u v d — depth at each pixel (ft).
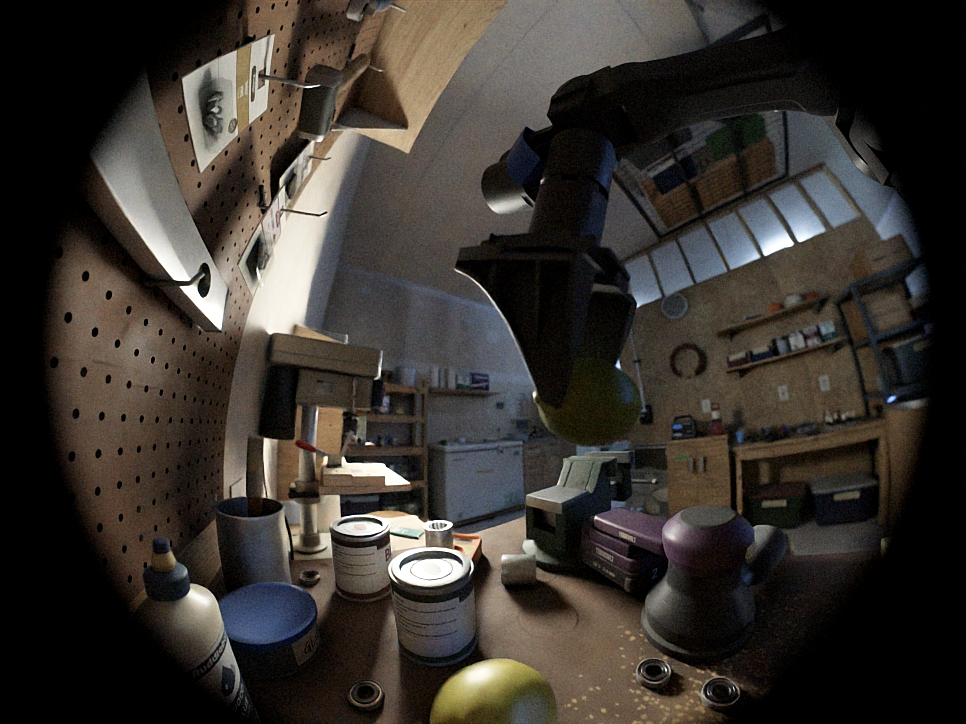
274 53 0.312
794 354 3.882
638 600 0.607
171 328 0.403
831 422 2.532
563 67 3.130
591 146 0.453
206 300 0.486
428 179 6.069
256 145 0.546
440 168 5.747
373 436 8.633
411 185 6.207
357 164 4.275
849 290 2.308
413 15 0.843
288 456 2.484
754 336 5.205
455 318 12.483
